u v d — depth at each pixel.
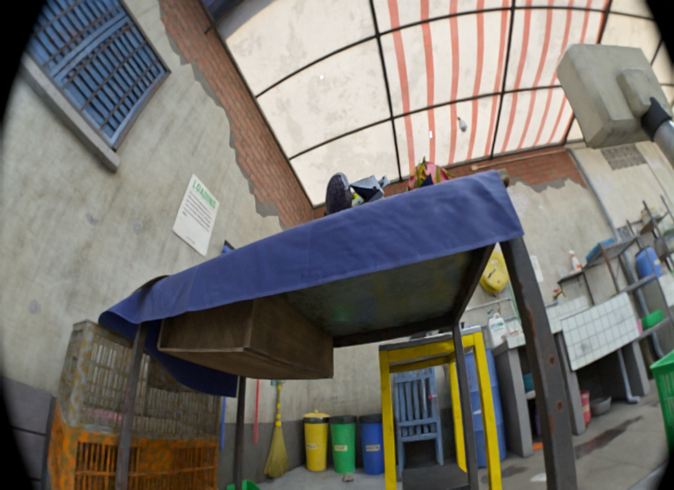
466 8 1.488
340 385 2.410
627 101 0.153
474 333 0.621
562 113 2.037
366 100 2.293
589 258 1.645
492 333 1.887
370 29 1.745
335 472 1.819
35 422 0.258
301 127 2.518
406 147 2.766
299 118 2.422
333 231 0.280
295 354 0.484
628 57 0.150
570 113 2.014
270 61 1.904
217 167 1.570
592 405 1.198
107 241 0.705
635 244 1.473
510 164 2.642
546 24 1.350
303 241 0.293
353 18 1.652
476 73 1.925
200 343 0.418
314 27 1.694
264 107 2.296
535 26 1.410
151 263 0.952
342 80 2.103
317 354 0.597
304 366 0.514
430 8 1.529
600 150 2.097
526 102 2.072
